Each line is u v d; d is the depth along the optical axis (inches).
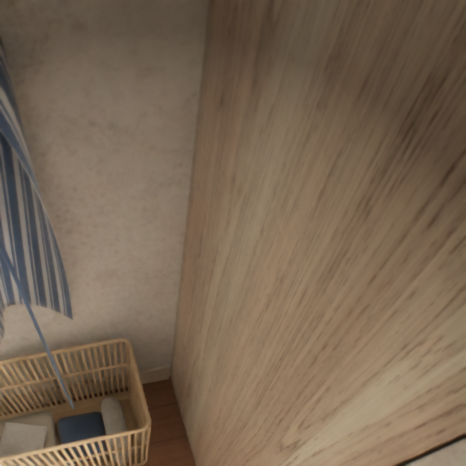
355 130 8.02
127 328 29.38
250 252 14.28
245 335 16.50
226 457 23.71
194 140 17.49
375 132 7.53
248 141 12.61
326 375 11.09
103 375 35.00
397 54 6.68
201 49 14.38
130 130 16.47
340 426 10.94
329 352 10.70
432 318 7.19
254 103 11.72
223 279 17.67
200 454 31.36
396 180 7.30
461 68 5.70
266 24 10.22
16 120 12.81
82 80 14.44
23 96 14.47
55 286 22.40
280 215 11.67
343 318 9.78
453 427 7.24
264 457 17.35
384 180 7.58
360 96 7.69
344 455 11.05
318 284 10.53
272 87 10.61
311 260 10.60
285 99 10.15
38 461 26.52
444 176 6.35
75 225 20.14
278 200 11.60
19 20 12.51
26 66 13.66
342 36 7.79
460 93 5.80
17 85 14.11
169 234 22.10
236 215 14.78
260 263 13.67
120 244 21.95
